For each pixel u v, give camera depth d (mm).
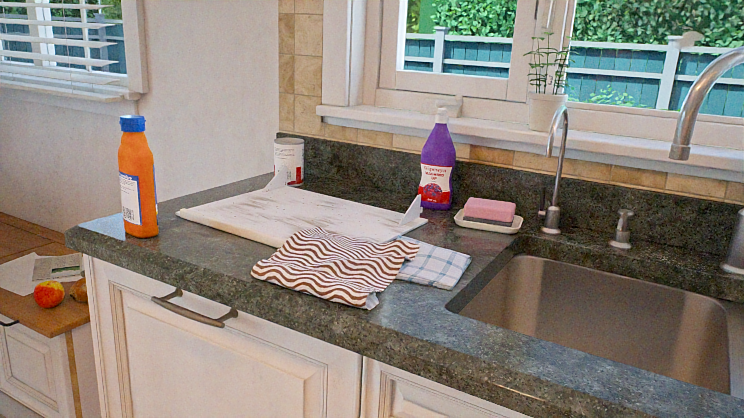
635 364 1083
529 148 1216
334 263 894
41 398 1734
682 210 1089
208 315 941
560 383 643
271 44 1520
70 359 1624
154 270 938
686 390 642
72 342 1619
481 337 734
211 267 907
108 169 2016
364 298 781
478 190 1293
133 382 1121
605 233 1167
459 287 879
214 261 931
